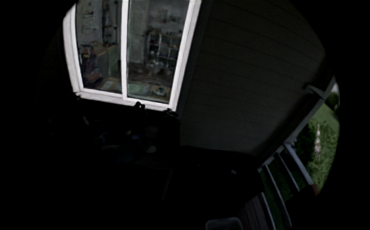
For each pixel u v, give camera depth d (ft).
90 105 4.203
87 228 2.901
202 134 5.177
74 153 1.352
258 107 4.459
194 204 5.251
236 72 3.687
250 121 4.822
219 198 4.933
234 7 2.742
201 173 4.674
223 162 5.255
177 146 3.946
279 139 5.143
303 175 3.849
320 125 16.145
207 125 4.900
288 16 2.777
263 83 3.918
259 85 3.953
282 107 4.472
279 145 5.090
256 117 4.727
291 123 4.703
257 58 3.453
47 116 2.608
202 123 4.837
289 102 4.362
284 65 3.564
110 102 4.177
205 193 4.562
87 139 1.407
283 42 3.170
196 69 3.623
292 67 3.596
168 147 3.845
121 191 5.081
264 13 2.780
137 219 4.467
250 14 2.820
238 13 2.813
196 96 4.136
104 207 3.996
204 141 5.430
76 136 3.285
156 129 4.281
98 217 2.906
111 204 4.076
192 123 4.820
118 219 3.898
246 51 3.347
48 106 4.170
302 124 4.364
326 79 3.483
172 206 5.110
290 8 2.640
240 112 4.573
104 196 4.761
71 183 1.277
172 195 5.450
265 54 3.392
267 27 2.975
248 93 4.120
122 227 3.759
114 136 3.534
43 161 1.119
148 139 3.903
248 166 5.358
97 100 4.104
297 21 2.823
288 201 4.037
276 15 2.789
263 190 4.610
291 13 2.710
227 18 2.876
